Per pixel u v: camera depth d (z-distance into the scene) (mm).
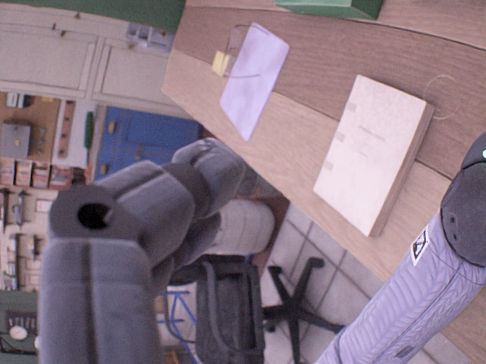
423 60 473
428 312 241
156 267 82
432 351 1261
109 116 2868
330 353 341
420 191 469
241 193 2191
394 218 502
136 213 66
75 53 2435
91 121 3124
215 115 1025
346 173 559
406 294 255
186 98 1228
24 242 6014
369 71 563
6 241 5839
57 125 3133
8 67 2242
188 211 74
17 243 5956
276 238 2251
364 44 574
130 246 59
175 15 1450
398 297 263
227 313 1663
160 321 3201
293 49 743
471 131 405
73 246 54
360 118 543
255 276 1571
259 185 2028
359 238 555
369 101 529
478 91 396
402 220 490
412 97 462
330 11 598
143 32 2175
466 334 375
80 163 3380
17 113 2897
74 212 61
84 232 59
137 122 3001
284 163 738
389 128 494
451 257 225
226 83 987
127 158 3085
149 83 2779
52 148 3197
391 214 508
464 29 409
